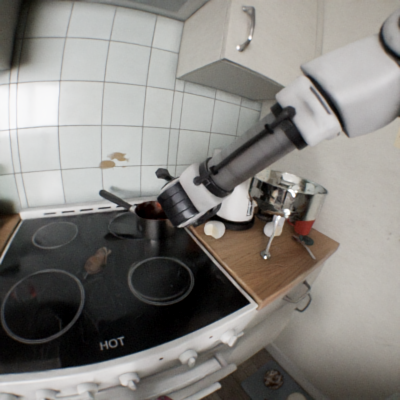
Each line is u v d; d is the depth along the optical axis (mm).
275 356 870
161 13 467
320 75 129
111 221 575
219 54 389
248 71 449
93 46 428
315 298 697
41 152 474
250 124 892
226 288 385
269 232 597
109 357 202
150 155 696
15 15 224
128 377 210
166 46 548
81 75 452
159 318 292
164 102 639
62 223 506
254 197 402
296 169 767
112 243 472
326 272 658
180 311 315
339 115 138
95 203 618
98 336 230
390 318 395
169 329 274
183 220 281
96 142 569
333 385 526
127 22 442
